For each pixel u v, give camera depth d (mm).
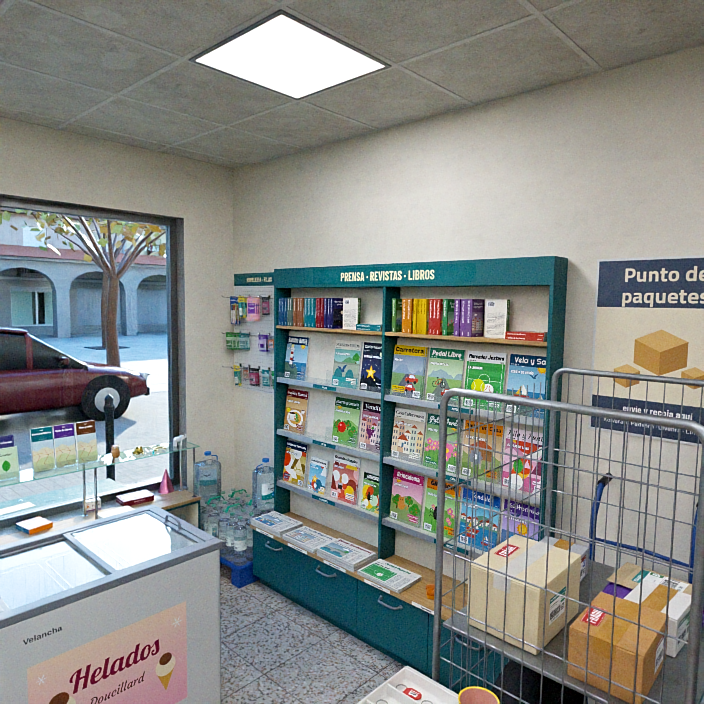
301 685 2669
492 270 2488
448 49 2090
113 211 3520
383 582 2789
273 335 3791
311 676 2734
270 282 3777
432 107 2712
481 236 2684
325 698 2584
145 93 2583
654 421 1099
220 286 4021
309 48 2084
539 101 2452
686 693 1088
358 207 3216
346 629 3102
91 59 2224
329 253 3399
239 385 4062
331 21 1894
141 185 3539
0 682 1710
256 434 4011
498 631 1380
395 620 2770
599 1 1745
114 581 1951
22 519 3261
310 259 3518
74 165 3238
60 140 3174
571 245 2391
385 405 2991
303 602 3252
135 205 3520
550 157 2432
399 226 3020
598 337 2329
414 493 2968
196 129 3118
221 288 4028
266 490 3673
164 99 2657
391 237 3062
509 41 2019
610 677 1195
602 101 2272
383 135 3061
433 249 2877
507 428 2587
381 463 3008
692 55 2049
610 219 2276
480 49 2086
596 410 1175
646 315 2198
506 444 2585
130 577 1993
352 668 2799
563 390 2450
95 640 1915
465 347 2734
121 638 1984
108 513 3369
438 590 1485
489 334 2592
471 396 1382
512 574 1431
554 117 2410
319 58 2169
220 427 4107
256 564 3551
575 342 2402
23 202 3147
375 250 3146
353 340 3247
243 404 4099
